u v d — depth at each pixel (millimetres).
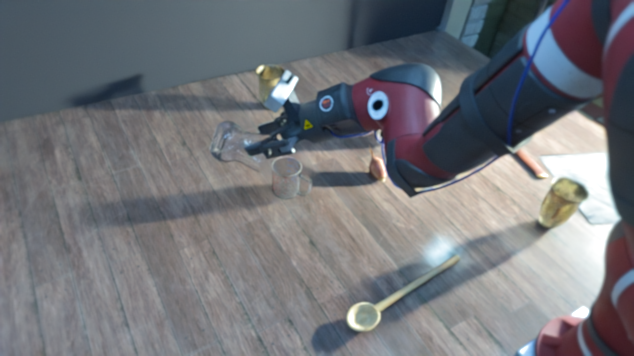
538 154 1284
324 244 986
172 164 1133
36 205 1002
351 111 710
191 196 1058
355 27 1605
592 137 1366
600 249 1042
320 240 994
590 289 958
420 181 618
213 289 884
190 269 913
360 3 1551
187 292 874
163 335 808
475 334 859
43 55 1147
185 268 913
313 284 910
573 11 373
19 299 838
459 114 504
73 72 1209
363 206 1080
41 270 885
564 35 382
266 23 1412
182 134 1221
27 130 1182
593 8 348
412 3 1673
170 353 786
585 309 899
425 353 823
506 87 440
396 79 681
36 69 1159
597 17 346
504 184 1179
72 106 1264
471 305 905
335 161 1191
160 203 1035
